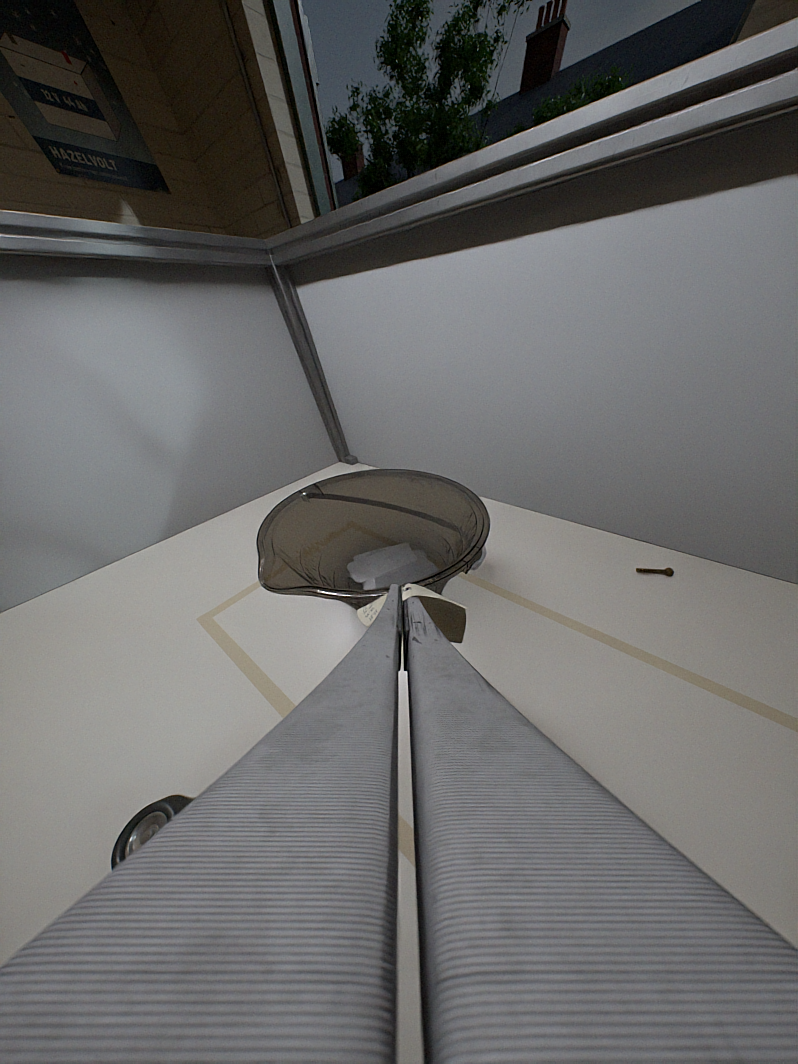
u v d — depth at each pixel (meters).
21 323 0.385
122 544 0.633
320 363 0.713
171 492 0.649
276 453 0.801
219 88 0.926
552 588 0.491
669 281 0.299
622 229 0.291
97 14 0.877
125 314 0.449
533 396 0.473
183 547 0.666
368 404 0.729
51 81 0.881
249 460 0.751
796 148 0.216
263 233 1.237
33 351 0.404
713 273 0.280
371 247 0.439
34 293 0.380
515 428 0.539
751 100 0.198
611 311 0.342
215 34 0.831
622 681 0.363
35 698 0.401
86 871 0.265
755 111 0.200
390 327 0.526
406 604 0.088
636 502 0.513
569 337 0.384
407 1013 0.200
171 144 1.104
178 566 0.612
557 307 0.368
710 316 0.302
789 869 0.237
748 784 0.279
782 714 0.323
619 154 0.243
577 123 0.242
